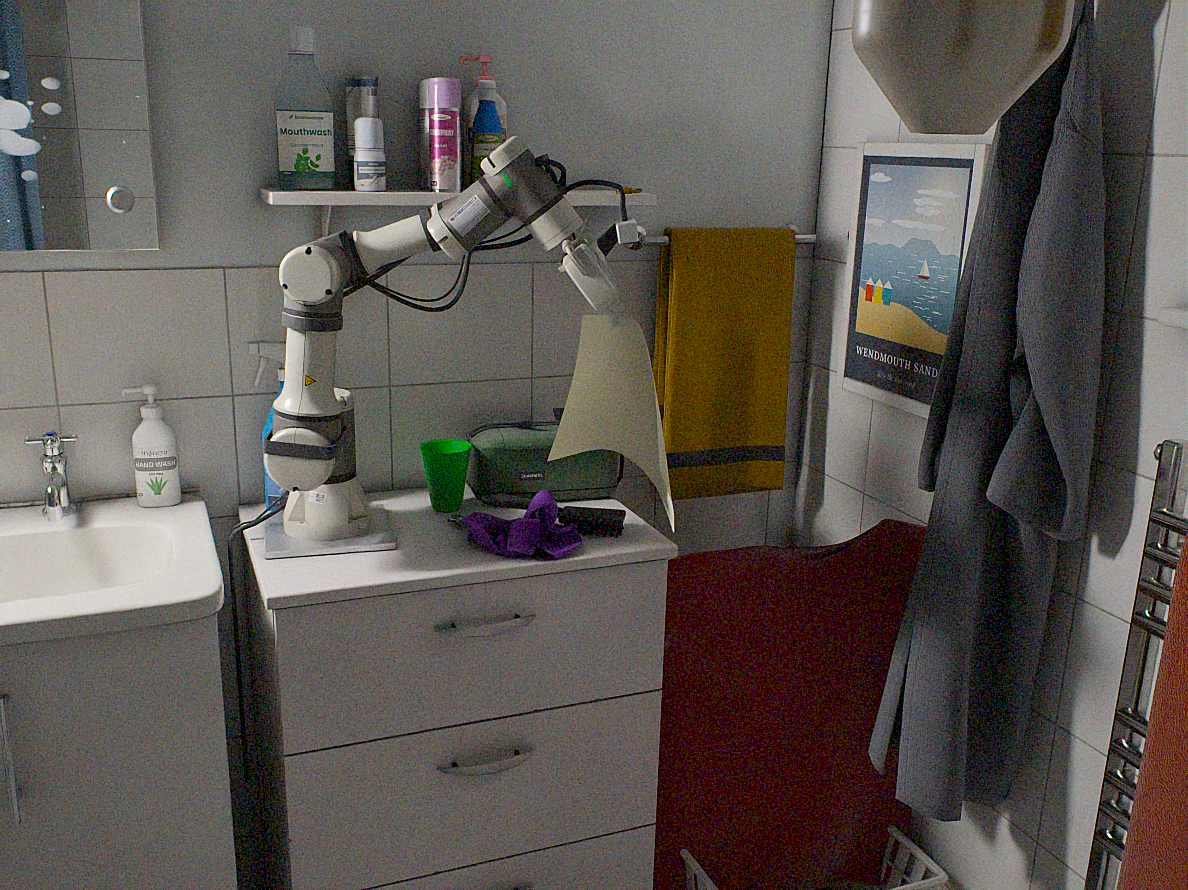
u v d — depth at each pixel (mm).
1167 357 1377
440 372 1858
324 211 1677
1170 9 1332
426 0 1693
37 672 1327
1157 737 1298
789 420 2153
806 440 2150
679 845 1850
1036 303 1394
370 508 1746
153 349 1676
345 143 1704
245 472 1778
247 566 1821
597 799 1734
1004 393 1477
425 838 1633
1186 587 1243
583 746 1697
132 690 1377
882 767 1676
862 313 1932
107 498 1700
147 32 1562
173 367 1694
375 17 1672
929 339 1774
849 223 1963
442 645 1558
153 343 1673
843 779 1874
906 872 1968
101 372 1656
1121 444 1453
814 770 1858
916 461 1846
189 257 1663
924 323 1782
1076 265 1384
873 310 1903
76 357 1638
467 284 1835
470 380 1882
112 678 1363
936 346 1759
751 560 1715
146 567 1609
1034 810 1658
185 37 1582
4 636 1273
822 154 2021
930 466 1630
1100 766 1532
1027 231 1431
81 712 1360
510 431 1801
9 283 1579
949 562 1510
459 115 1645
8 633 1274
